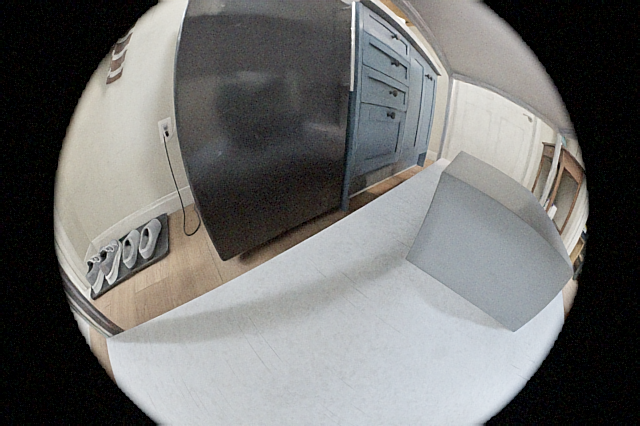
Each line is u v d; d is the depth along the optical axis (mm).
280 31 214
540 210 107
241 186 373
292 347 134
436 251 186
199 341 117
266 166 395
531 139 546
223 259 422
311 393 92
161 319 119
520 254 88
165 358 79
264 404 76
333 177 584
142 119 363
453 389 63
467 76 426
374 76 452
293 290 192
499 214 107
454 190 145
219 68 199
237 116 285
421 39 885
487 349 86
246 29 170
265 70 262
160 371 60
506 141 838
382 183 971
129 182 431
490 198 112
